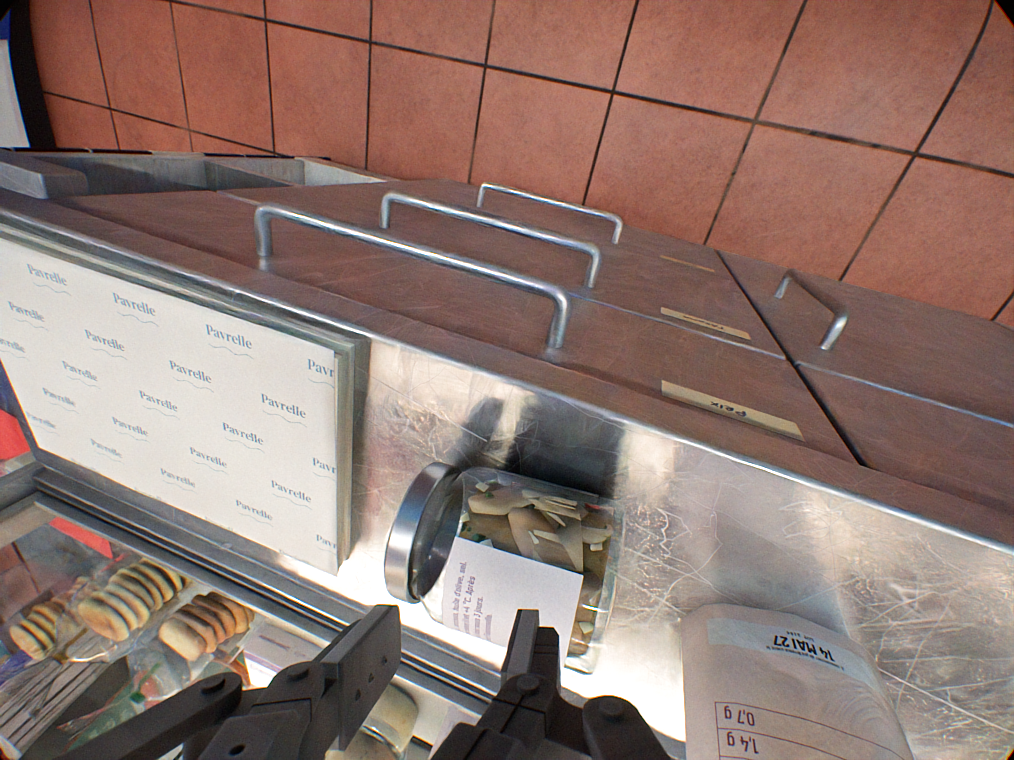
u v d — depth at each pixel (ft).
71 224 0.951
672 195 3.243
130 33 3.996
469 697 1.148
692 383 0.956
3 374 1.246
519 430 0.786
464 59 3.274
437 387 0.801
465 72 3.309
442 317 0.991
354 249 1.303
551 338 0.965
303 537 1.033
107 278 0.857
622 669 0.981
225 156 2.979
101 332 0.933
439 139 3.575
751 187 3.074
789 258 3.187
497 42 3.164
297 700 0.321
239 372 0.857
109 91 4.325
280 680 0.346
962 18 2.428
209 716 0.320
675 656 0.912
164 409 0.984
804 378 1.161
